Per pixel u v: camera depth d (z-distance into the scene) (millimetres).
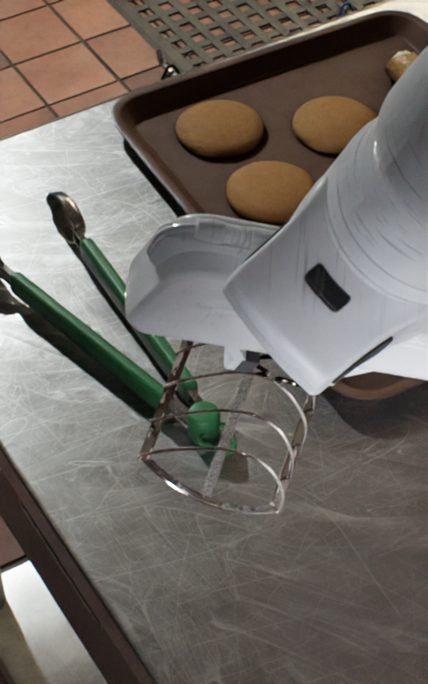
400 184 615
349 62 1564
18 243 1381
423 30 1575
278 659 1073
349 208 654
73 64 3107
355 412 1235
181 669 1068
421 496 1174
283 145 1469
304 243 668
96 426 1227
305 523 1157
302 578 1121
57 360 1279
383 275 658
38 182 1441
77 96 3031
